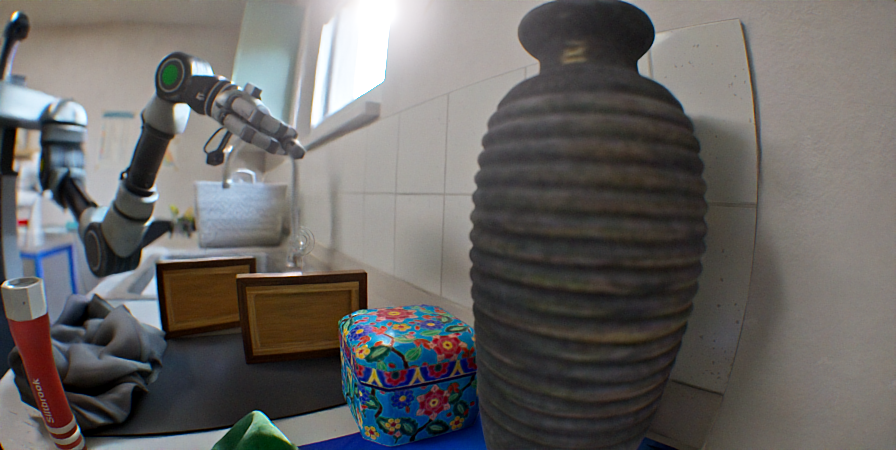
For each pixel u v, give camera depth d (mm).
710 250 218
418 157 553
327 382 317
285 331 355
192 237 1236
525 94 163
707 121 216
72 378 142
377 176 679
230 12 1907
